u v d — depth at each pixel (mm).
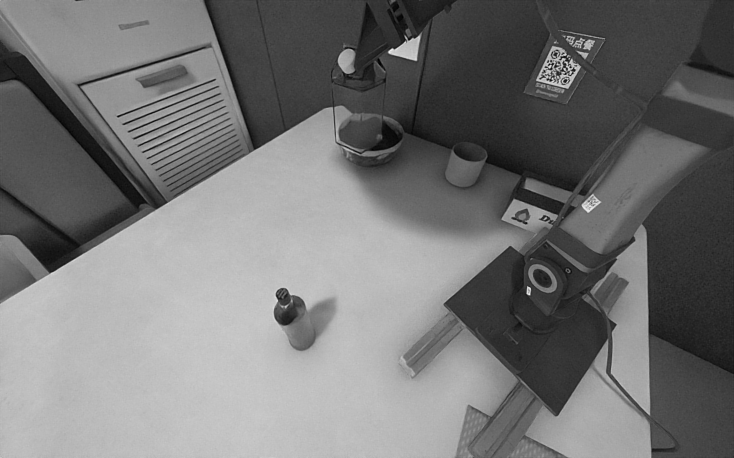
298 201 620
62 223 829
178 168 1138
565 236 297
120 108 894
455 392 386
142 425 350
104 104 857
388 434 352
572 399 385
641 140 218
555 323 371
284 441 344
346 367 402
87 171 826
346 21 740
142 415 356
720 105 177
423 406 374
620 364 417
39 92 700
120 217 958
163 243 533
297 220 583
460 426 361
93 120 853
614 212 251
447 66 671
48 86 708
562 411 375
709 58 168
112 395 369
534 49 559
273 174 677
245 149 1376
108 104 865
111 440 339
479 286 453
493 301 436
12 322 427
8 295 743
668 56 467
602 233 266
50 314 437
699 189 554
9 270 729
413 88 755
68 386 374
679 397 645
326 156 733
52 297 455
